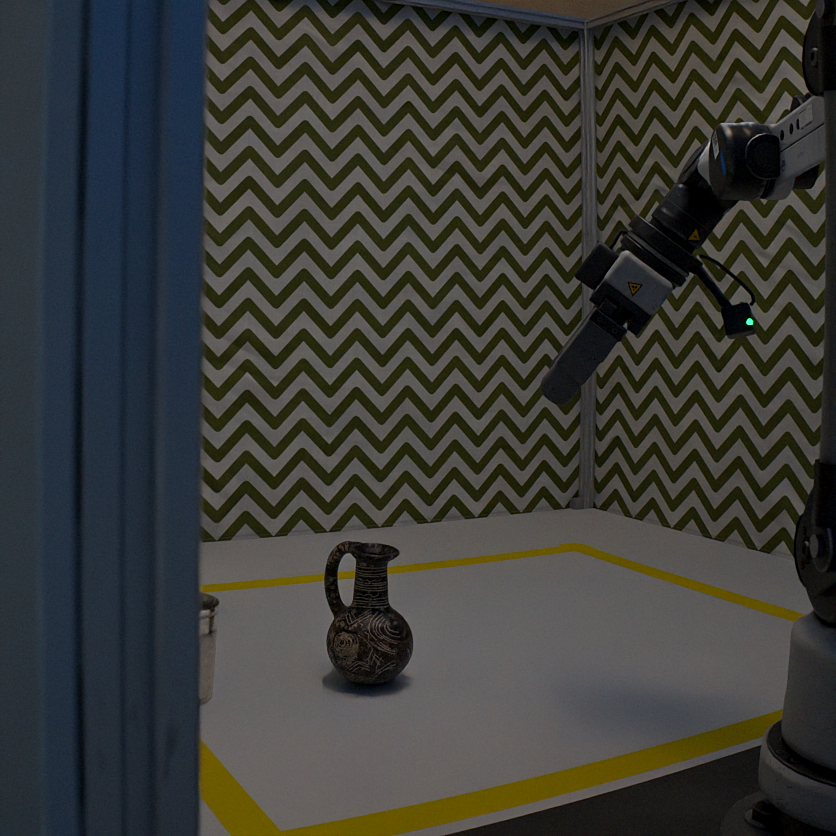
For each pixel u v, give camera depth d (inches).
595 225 70.09
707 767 26.78
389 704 35.25
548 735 32.14
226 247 60.92
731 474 58.05
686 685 35.94
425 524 65.09
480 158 67.62
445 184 66.56
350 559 56.18
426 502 65.47
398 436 64.82
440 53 66.73
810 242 53.28
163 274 6.27
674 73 63.25
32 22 6.47
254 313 61.46
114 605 6.08
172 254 6.28
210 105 60.79
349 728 33.15
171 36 6.31
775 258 55.58
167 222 6.27
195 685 6.25
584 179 70.45
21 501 6.46
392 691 36.50
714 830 23.15
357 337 63.93
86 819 5.98
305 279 62.73
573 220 70.33
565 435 69.65
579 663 38.94
